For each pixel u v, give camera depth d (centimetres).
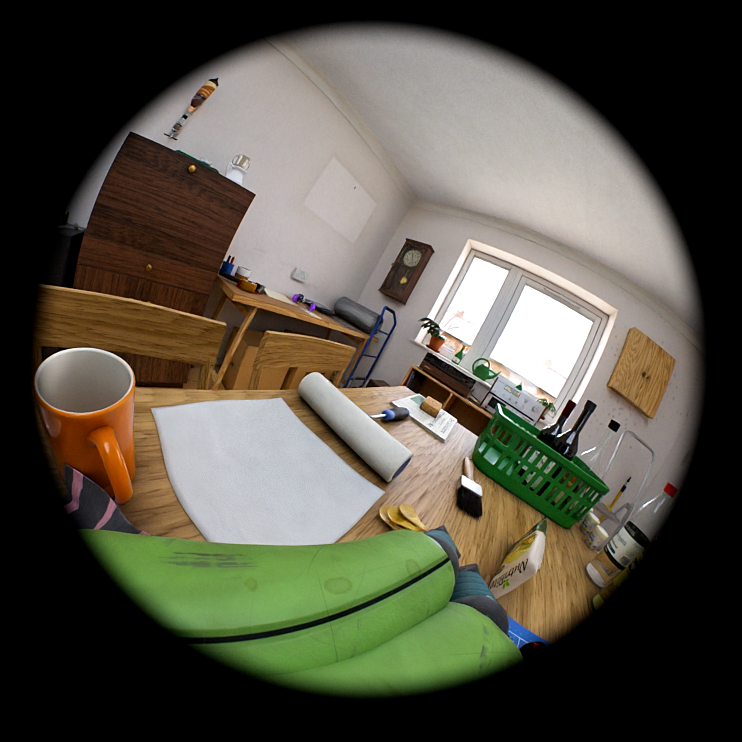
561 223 125.0
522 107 57.6
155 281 77.0
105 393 11.3
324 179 148.4
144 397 19.7
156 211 61.0
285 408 36.5
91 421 6.7
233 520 15.0
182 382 112.6
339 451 33.5
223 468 19.5
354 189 173.3
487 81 52.6
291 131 105.7
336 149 136.9
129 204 49.4
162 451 16.1
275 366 61.6
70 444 5.6
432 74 62.4
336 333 264.7
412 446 46.8
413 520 22.4
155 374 96.1
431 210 222.2
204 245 88.0
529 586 17.7
